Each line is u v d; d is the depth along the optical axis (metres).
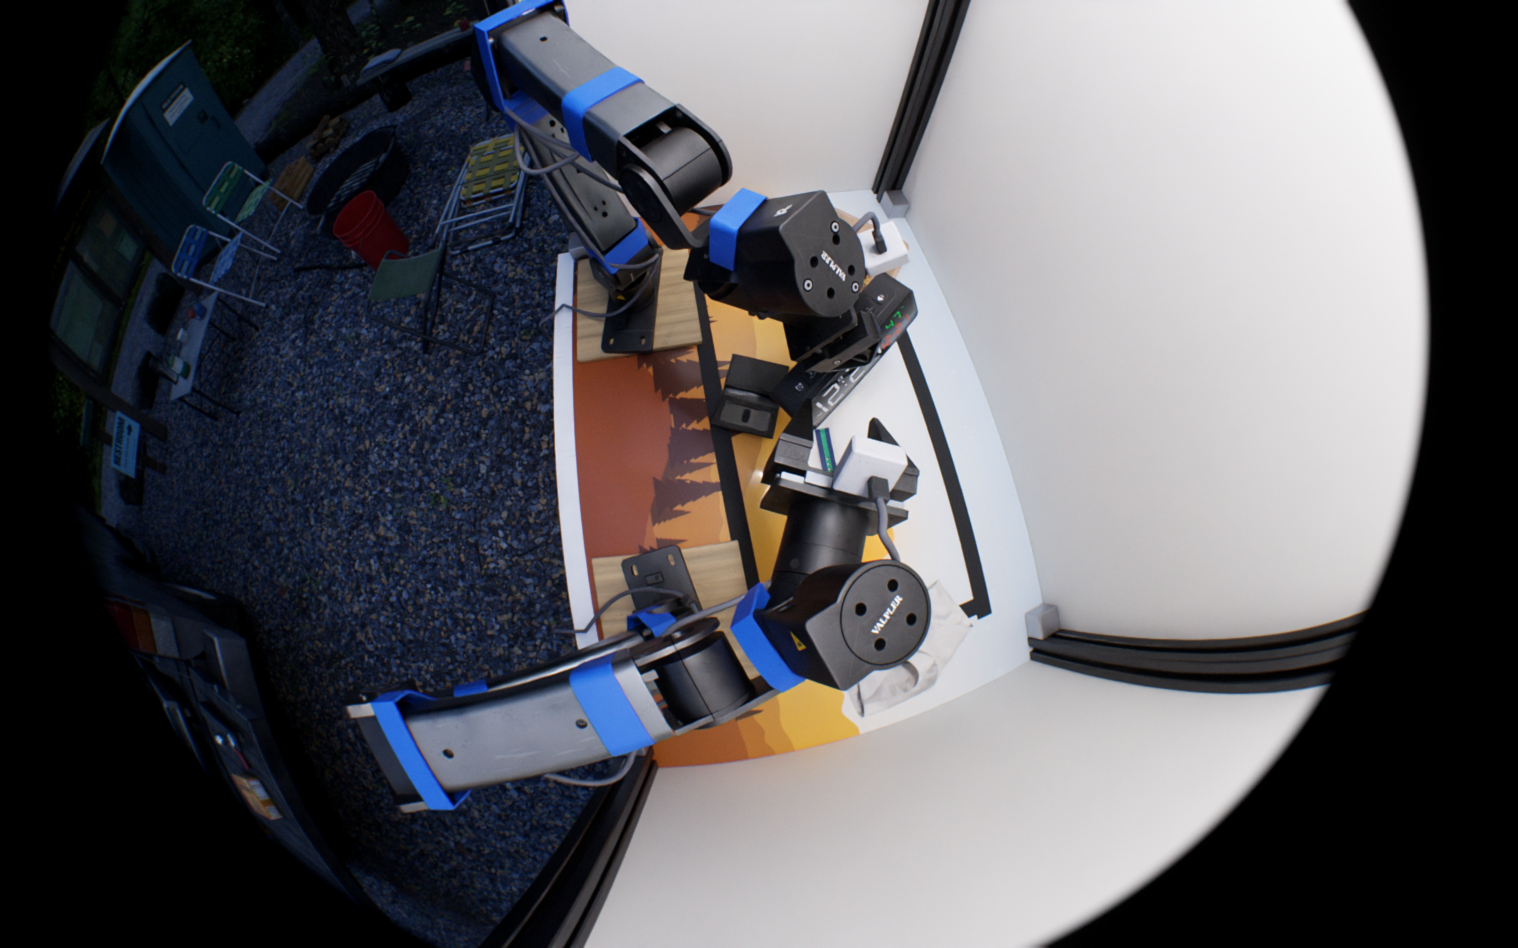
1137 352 0.283
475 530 1.208
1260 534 0.115
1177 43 0.151
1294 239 0.098
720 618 0.418
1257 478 0.133
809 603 0.187
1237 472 0.157
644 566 0.438
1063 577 0.375
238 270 1.850
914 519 0.481
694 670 0.189
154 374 1.243
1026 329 0.454
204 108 1.247
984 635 0.396
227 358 1.465
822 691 0.379
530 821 0.636
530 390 1.459
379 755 0.091
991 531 0.466
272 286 1.742
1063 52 0.282
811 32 0.457
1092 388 0.348
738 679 0.195
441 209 1.943
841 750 0.316
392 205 1.995
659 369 0.582
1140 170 0.243
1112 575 0.292
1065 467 0.392
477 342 1.559
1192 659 0.126
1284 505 0.097
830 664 0.150
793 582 0.240
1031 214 0.409
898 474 0.230
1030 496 0.458
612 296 0.574
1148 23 0.169
